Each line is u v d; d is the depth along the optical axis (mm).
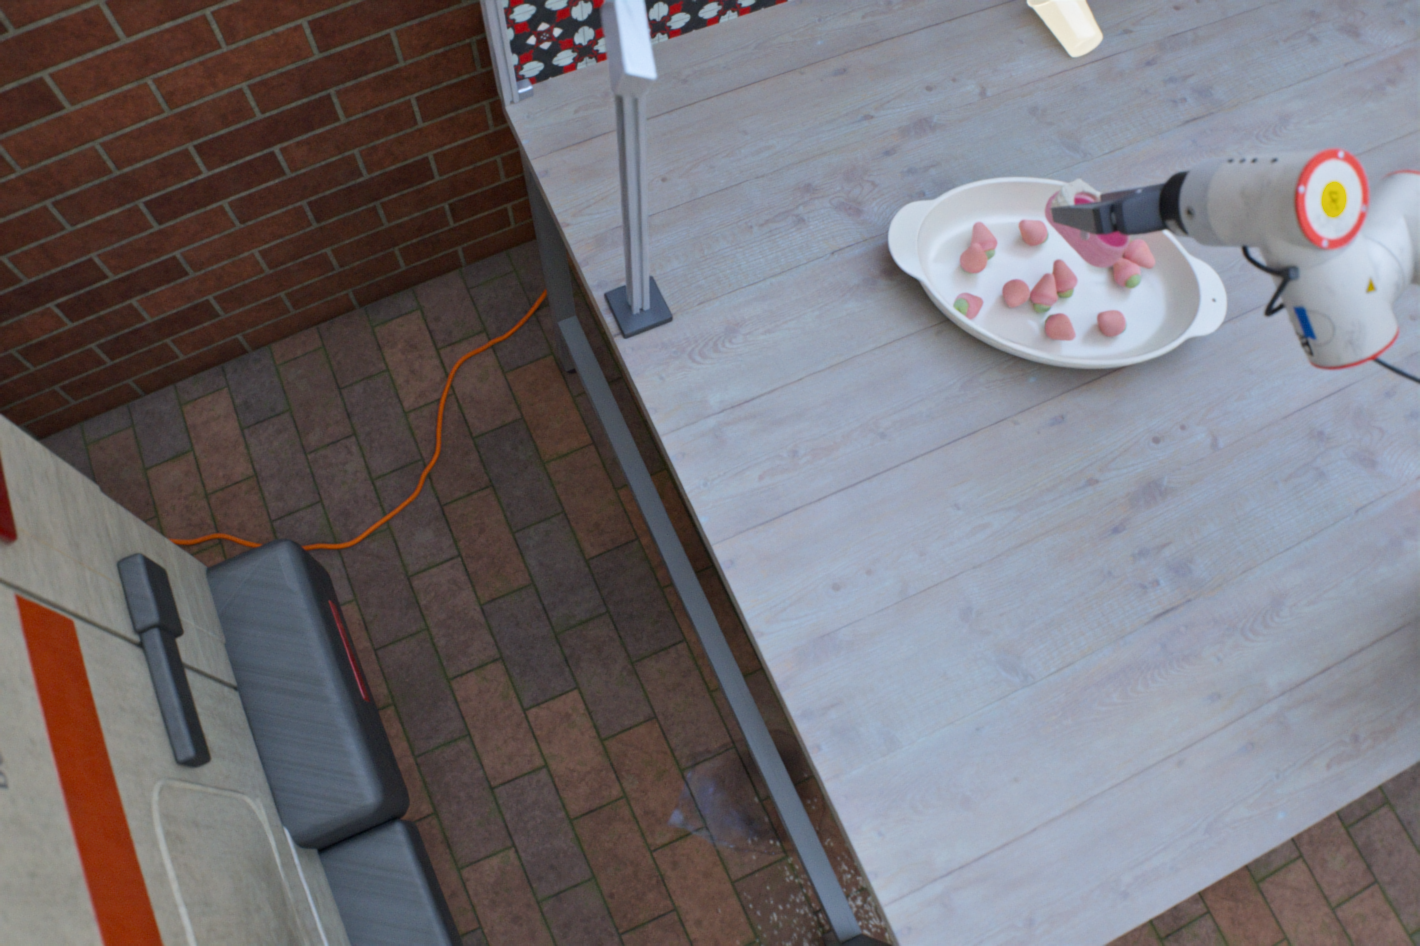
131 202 1582
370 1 1456
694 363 1223
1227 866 1022
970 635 1111
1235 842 1031
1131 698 1086
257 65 1465
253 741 1318
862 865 1028
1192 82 1384
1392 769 1056
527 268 2146
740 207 1300
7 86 1301
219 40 1397
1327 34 1423
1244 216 855
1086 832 1036
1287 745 1066
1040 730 1074
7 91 1307
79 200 1529
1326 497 1168
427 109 1701
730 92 1365
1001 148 1337
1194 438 1193
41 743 794
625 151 951
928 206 1238
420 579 1912
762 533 1150
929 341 1235
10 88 1305
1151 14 1428
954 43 1400
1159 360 1229
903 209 1236
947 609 1121
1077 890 1016
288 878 1220
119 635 1052
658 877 1730
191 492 1969
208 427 2017
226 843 1081
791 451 1185
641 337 1234
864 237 1286
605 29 846
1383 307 849
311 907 1262
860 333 1238
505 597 1902
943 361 1226
